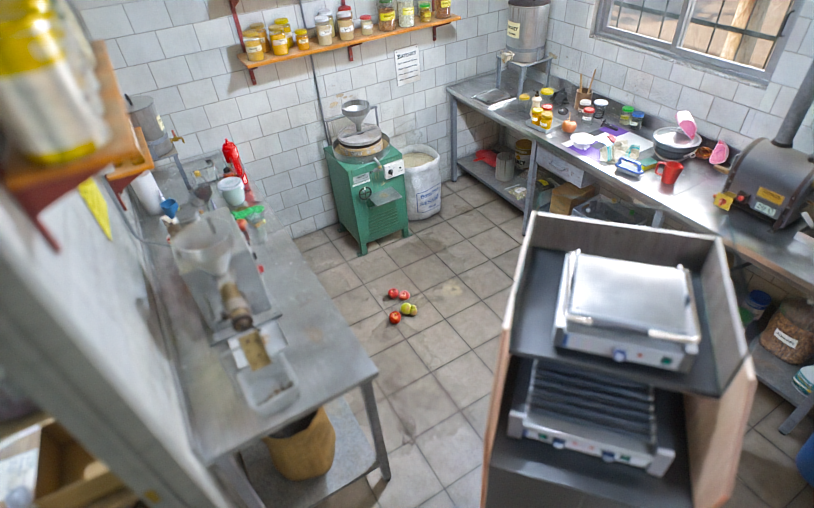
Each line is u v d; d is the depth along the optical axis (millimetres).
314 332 1882
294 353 1807
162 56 2640
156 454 1191
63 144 881
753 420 2431
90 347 970
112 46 2498
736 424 1313
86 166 909
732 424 1338
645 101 2997
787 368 2424
